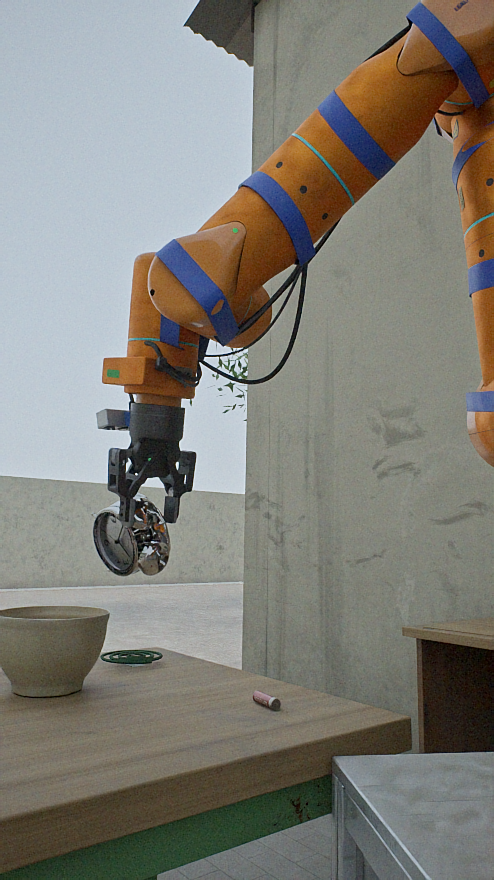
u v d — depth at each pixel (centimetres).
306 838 213.0
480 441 67.7
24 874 50.8
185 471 92.0
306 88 344.5
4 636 84.0
